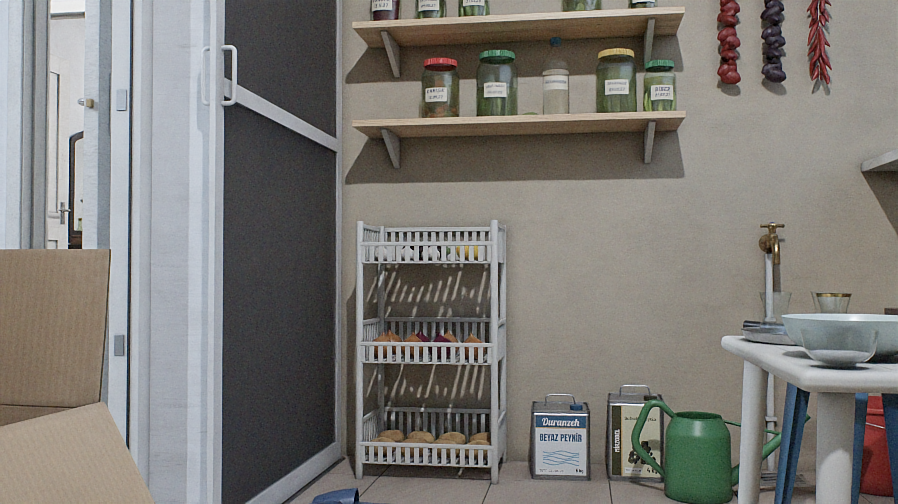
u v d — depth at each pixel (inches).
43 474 25.41
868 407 95.72
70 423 27.69
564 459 93.99
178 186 71.85
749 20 100.65
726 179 100.58
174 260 71.73
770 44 98.18
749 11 100.67
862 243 98.05
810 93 99.37
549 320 103.35
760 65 100.32
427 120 97.18
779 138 99.77
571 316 102.96
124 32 70.80
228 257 73.81
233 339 74.80
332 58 101.92
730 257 100.28
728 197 100.49
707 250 100.70
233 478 74.67
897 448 78.53
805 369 42.48
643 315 101.65
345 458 104.90
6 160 114.73
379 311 105.24
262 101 78.67
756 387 62.39
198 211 71.51
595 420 102.19
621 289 102.13
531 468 94.81
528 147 104.30
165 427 71.46
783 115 99.77
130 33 70.59
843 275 98.28
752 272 99.85
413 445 93.53
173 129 72.05
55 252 30.98
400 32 100.56
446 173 105.79
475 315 104.77
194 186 71.62
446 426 104.96
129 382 69.87
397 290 106.37
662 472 87.74
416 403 105.62
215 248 68.39
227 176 73.68
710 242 100.67
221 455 69.35
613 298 102.24
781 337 56.42
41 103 118.86
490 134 104.07
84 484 26.76
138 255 70.09
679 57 101.79
